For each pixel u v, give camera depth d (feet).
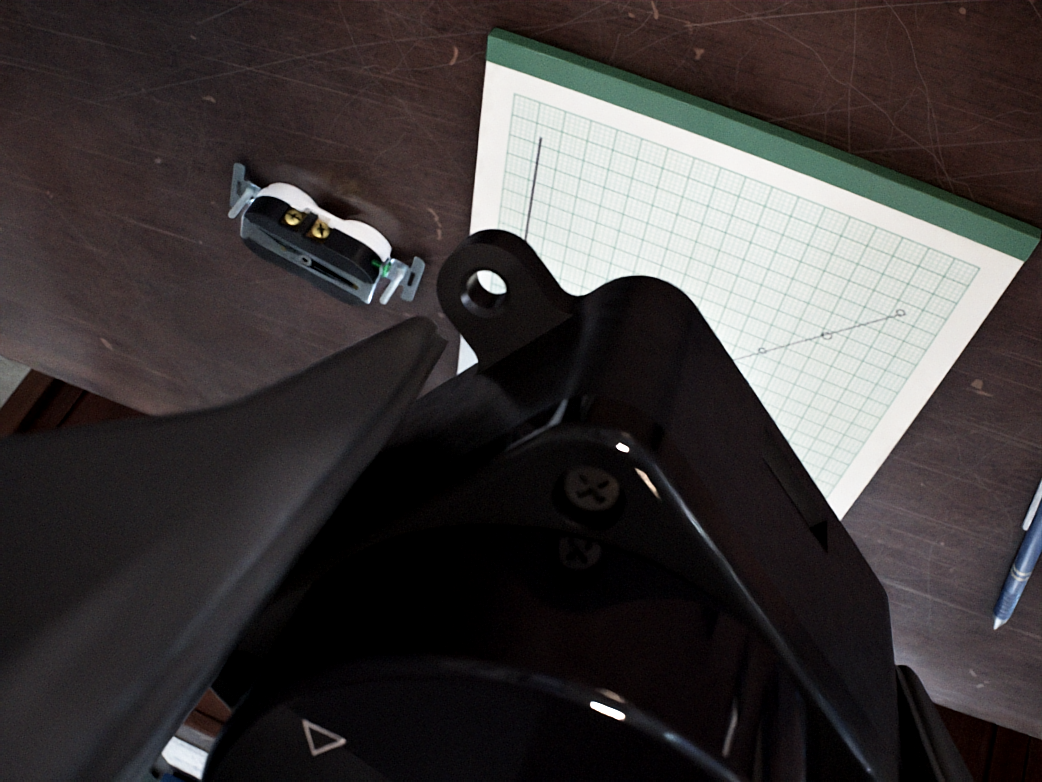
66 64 1.620
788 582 0.210
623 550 0.192
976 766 5.407
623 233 1.432
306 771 0.179
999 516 1.611
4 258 2.202
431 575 0.183
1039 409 1.404
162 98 1.600
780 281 1.388
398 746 0.171
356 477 0.182
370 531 0.205
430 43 1.325
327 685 0.168
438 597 0.177
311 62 1.426
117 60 1.568
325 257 1.629
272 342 2.037
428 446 0.228
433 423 0.242
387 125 1.468
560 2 1.205
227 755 0.182
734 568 0.191
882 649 0.244
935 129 1.142
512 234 0.247
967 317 1.307
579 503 0.194
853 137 1.195
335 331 1.923
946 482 1.599
